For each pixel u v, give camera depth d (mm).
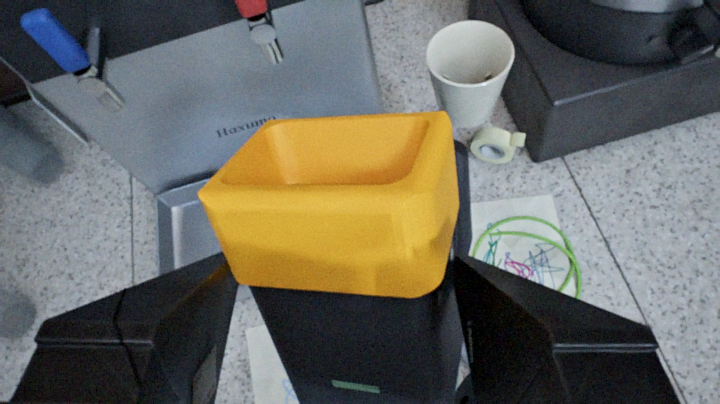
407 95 723
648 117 601
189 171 642
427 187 140
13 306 665
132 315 110
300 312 179
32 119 820
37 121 816
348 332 178
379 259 148
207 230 665
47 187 749
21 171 772
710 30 513
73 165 761
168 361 113
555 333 110
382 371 186
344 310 171
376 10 810
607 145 639
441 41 446
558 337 109
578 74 541
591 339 109
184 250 656
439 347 178
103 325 104
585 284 566
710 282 545
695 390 501
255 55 499
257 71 519
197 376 137
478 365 163
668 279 554
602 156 634
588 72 540
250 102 557
